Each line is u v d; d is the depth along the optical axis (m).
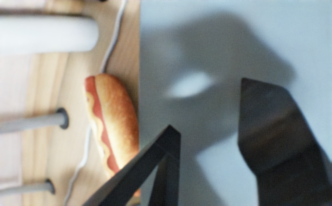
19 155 0.478
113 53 0.337
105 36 0.344
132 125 0.299
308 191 0.050
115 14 0.327
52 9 0.334
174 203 0.133
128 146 0.290
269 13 0.129
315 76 0.118
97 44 0.356
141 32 0.189
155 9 0.177
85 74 0.382
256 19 0.134
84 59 0.380
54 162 0.497
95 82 0.298
